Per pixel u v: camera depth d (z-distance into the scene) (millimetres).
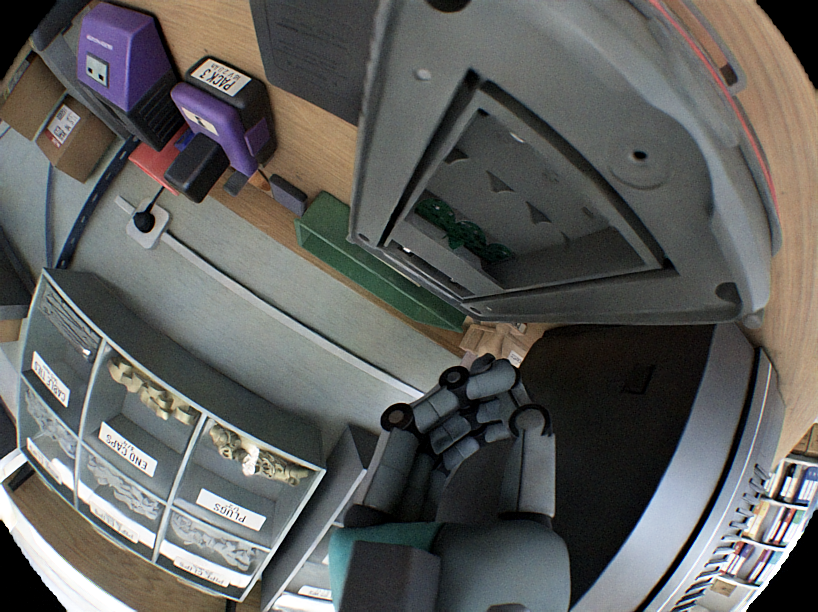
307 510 425
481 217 105
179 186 173
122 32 78
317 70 124
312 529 364
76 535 161
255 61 134
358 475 362
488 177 79
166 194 399
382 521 74
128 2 67
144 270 389
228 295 449
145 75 132
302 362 495
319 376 505
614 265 59
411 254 153
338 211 304
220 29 108
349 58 108
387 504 78
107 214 351
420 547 55
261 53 122
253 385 463
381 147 67
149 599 181
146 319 391
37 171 242
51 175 259
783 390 85
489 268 140
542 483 77
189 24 104
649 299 57
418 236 110
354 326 527
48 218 269
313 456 381
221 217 441
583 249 75
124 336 293
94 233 340
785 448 108
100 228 346
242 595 296
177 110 209
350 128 171
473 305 155
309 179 294
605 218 66
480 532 59
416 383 569
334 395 514
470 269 112
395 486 84
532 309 112
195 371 380
